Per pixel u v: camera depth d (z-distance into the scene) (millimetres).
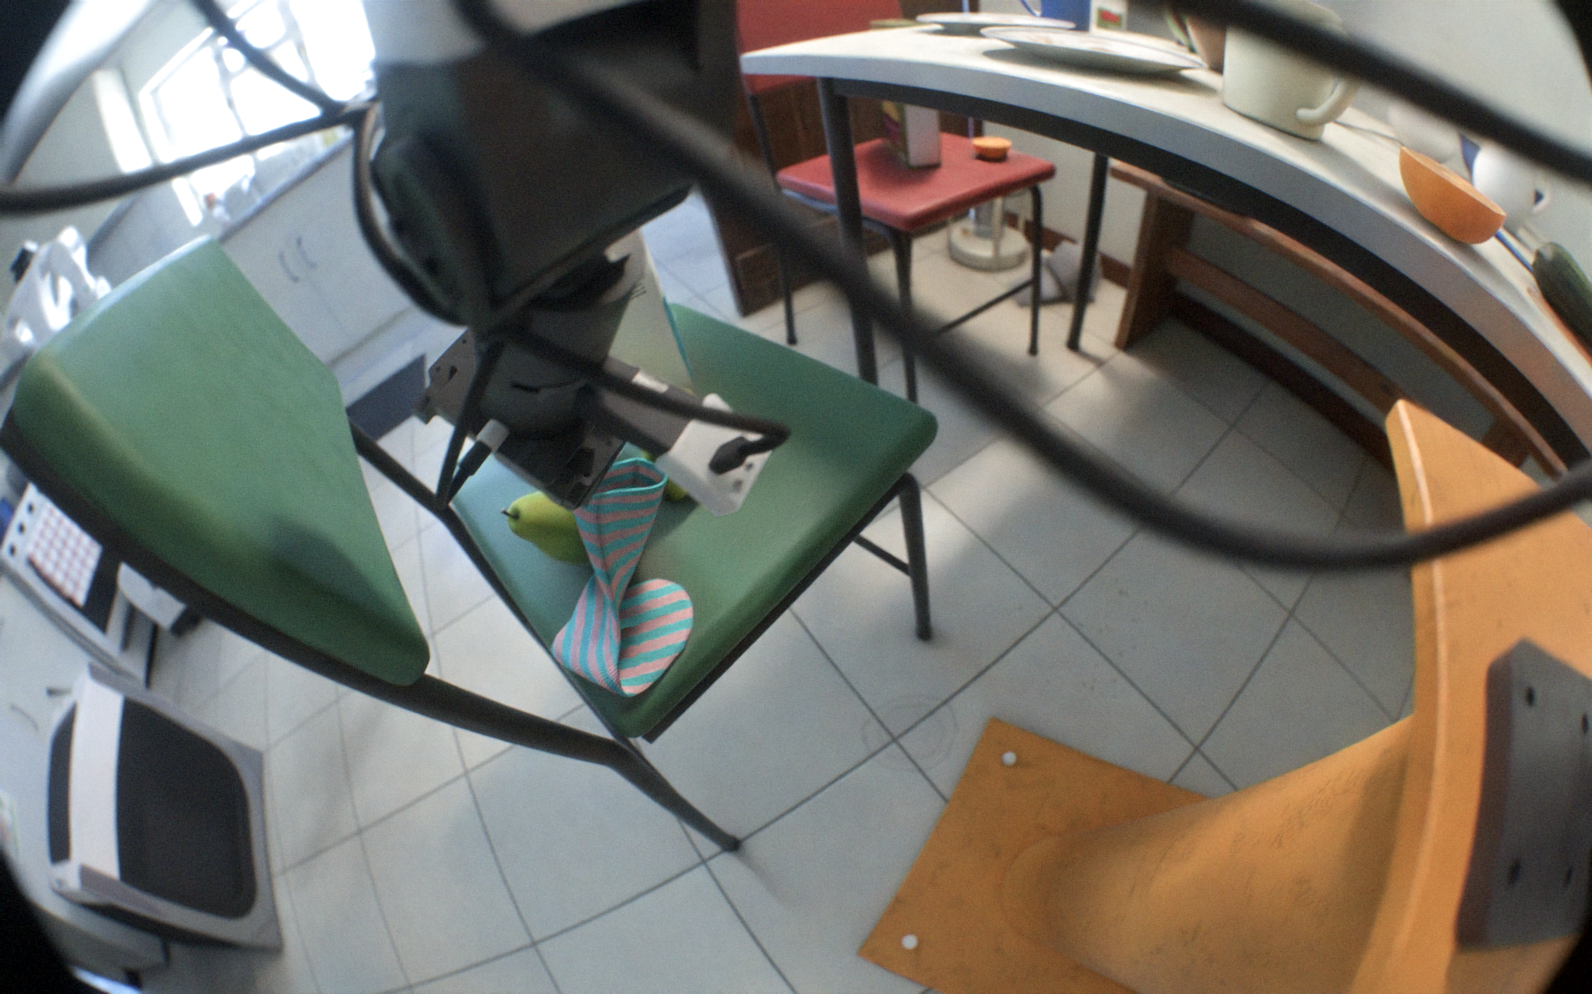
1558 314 79
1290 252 659
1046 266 1305
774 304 1479
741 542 410
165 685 900
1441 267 117
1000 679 765
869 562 928
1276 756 579
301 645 142
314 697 865
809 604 894
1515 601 54
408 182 83
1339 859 87
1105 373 1137
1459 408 590
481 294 110
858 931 564
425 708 200
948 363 60
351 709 844
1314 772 145
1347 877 79
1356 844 84
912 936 536
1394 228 132
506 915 592
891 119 852
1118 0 559
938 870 595
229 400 153
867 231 1477
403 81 65
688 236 1895
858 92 476
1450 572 67
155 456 82
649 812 702
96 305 62
